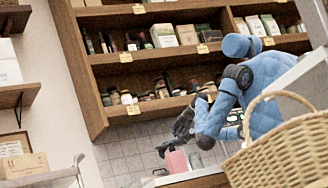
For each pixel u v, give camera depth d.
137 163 3.559
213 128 2.760
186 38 3.735
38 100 3.436
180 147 3.711
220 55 3.899
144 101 3.417
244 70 2.722
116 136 3.557
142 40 3.622
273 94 1.531
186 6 3.743
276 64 2.727
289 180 1.373
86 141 3.479
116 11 3.523
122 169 3.508
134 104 3.384
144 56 3.508
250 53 2.982
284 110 1.871
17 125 3.341
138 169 3.550
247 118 1.479
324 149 1.325
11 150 3.267
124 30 3.800
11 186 2.667
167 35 3.677
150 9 3.626
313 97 1.754
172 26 3.960
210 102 3.595
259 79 2.762
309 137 1.319
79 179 2.808
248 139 1.466
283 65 2.740
